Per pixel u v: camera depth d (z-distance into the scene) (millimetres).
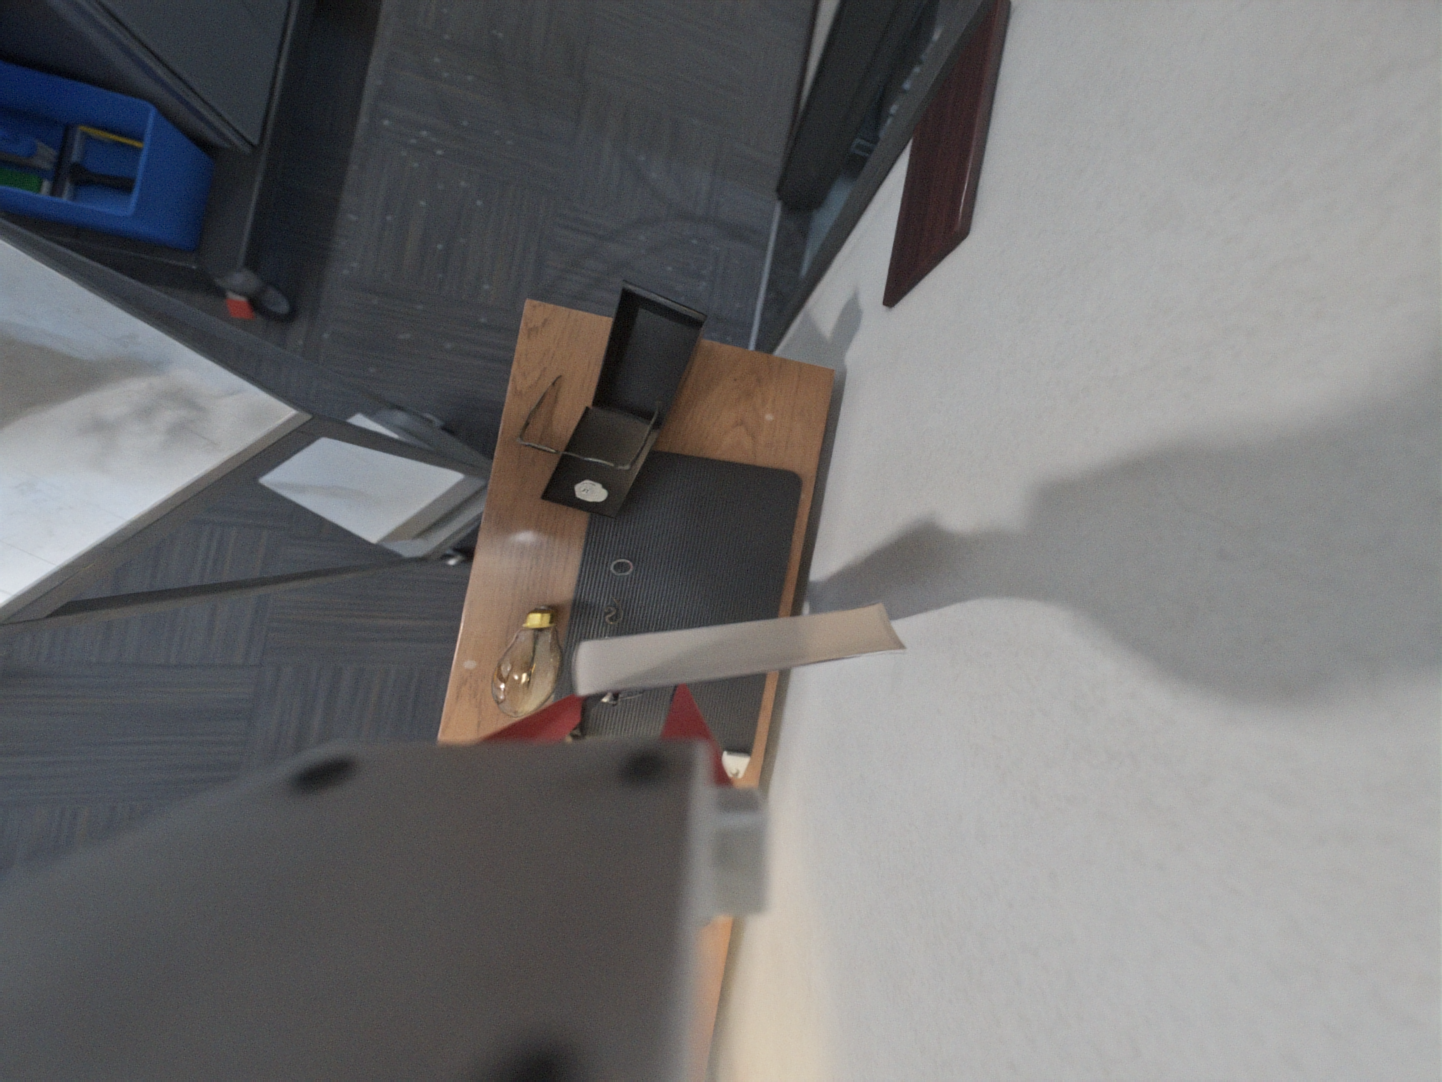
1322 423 100
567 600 339
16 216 671
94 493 287
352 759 50
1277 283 113
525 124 1022
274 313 863
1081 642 145
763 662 127
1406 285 92
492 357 1020
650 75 1094
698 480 359
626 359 311
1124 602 134
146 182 645
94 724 854
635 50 1083
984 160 254
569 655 336
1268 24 126
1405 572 85
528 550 330
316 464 678
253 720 921
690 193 1131
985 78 252
